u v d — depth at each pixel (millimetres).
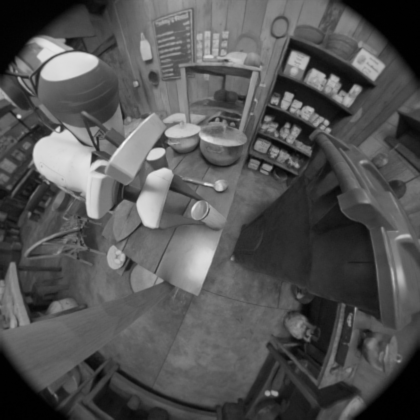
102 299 764
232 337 727
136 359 499
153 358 545
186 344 675
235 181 494
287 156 1242
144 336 663
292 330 576
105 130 50
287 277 293
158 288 226
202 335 736
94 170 81
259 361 558
